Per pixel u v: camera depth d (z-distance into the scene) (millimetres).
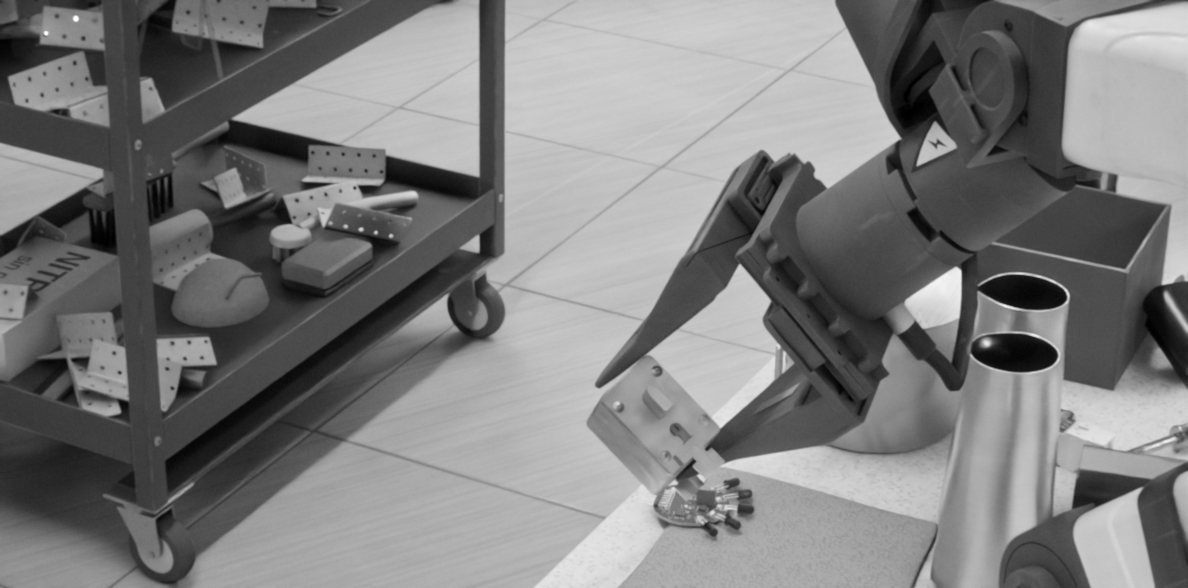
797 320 1036
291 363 2812
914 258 1035
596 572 1265
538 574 2744
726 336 3249
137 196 2479
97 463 2937
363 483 2908
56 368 2775
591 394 3106
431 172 3209
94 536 2794
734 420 1096
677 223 3553
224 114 2583
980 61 960
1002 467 1194
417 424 3033
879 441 1368
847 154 3783
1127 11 928
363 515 2846
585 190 3650
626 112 3915
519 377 3142
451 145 3790
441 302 3324
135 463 2619
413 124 3860
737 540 1286
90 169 3697
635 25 4260
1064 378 1452
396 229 3052
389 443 2991
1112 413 1417
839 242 1043
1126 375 1458
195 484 2899
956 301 1365
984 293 1265
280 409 2829
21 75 2561
